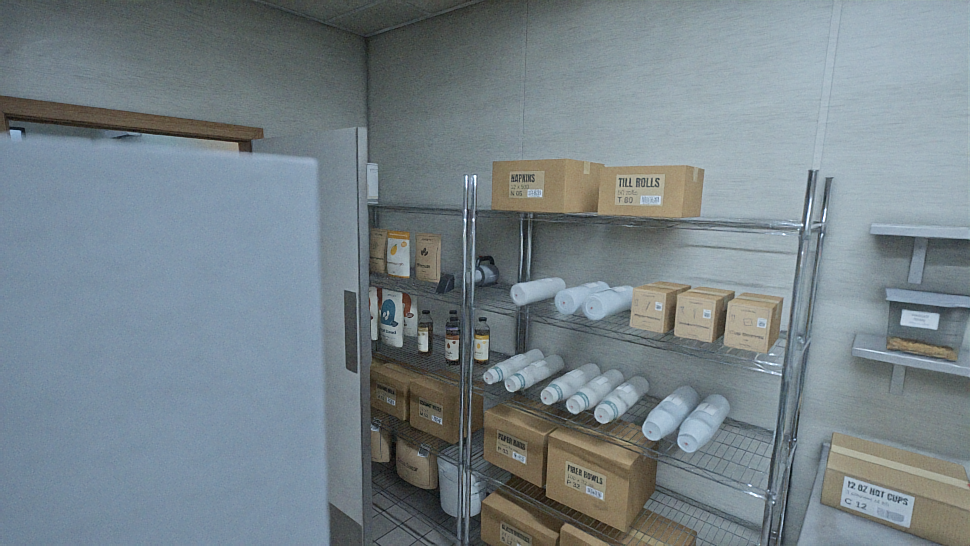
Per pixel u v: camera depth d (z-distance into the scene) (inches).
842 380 63.82
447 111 103.96
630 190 65.68
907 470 54.56
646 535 75.01
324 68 111.05
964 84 53.69
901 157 57.71
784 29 63.80
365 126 121.42
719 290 65.87
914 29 55.80
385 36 114.11
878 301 60.54
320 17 106.58
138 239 12.89
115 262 12.57
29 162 11.09
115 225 12.47
